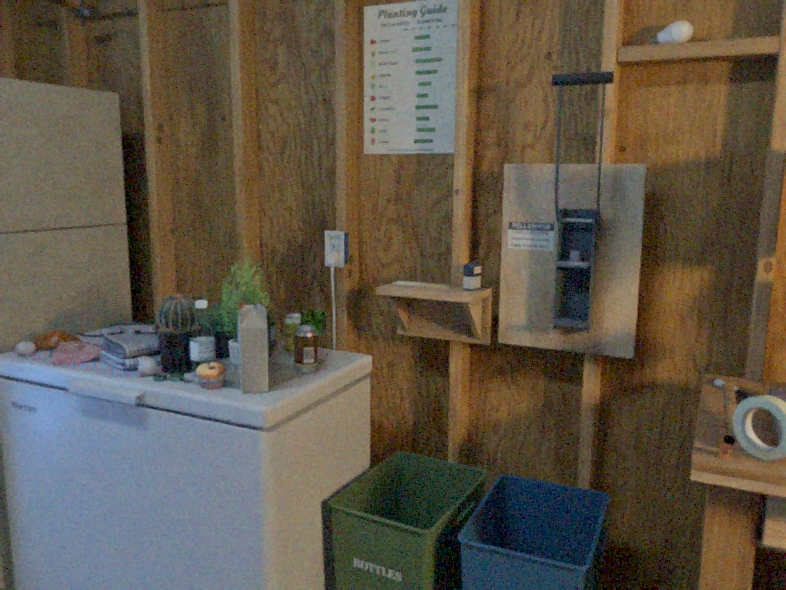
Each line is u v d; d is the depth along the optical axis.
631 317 1.843
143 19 2.442
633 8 1.828
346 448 1.963
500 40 1.994
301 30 2.273
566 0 1.899
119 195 2.468
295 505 1.740
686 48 1.710
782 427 1.216
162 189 2.573
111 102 2.404
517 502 2.004
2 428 2.044
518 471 2.171
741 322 1.828
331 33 2.227
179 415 1.724
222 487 1.693
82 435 1.892
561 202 1.879
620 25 1.805
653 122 1.849
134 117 2.647
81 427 1.889
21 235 2.138
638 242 1.807
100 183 2.390
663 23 1.803
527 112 1.991
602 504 1.902
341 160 2.179
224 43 2.414
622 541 2.058
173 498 1.773
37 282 2.201
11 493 2.072
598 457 2.052
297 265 2.420
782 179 1.662
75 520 1.960
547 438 2.113
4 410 2.027
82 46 2.682
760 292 1.718
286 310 2.470
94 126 2.348
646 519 2.017
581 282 1.883
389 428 2.355
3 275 2.096
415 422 2.307
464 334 2.064
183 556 1.789
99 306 2.429
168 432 1.746
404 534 1.724
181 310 1.828
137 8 2.560
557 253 1.849
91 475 1.900
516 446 2.161
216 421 1.685
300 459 1.744
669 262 1.884
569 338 1.925
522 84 1.985
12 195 2.101
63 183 2.257
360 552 1.806
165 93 2.548
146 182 2.670
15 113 2.088
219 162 2.502
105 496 1.888
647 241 1.900
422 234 2.193
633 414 1.988
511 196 1.937
